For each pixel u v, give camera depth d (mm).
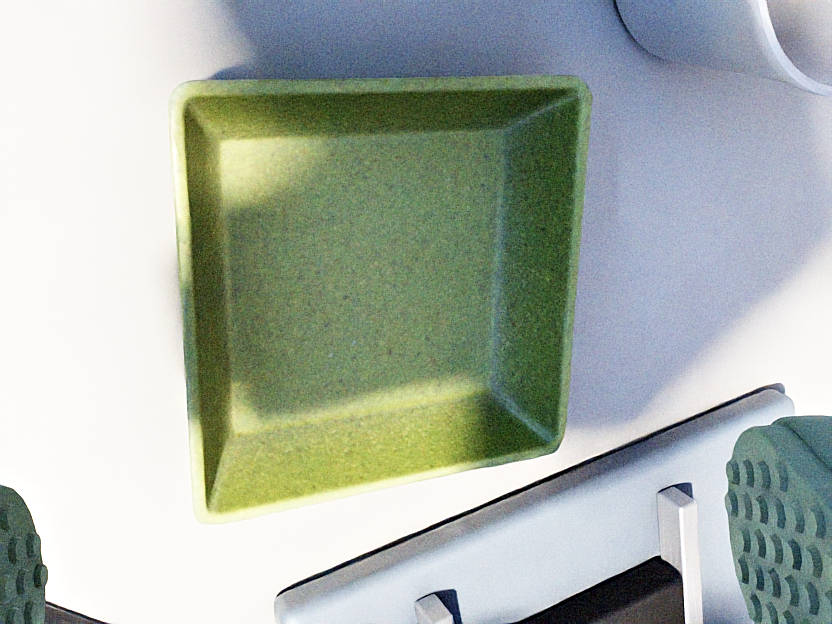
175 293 191
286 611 214
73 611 201
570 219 203
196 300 173
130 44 173
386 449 207
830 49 202
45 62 168
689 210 243
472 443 214
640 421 257
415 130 196
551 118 200
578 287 235
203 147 174
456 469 209
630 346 248
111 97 174
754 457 102
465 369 220
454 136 201
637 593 245
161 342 192
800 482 90
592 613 241
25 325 180
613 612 241
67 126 173
